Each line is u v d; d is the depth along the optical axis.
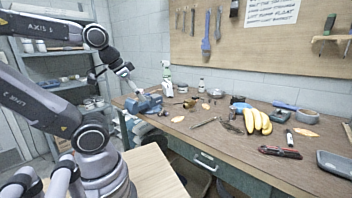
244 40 1.015
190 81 1.450
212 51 1.193
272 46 0.919
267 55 0.949
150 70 1.822
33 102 0.317
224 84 1.220
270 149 0.553
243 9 0.970
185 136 0.699
